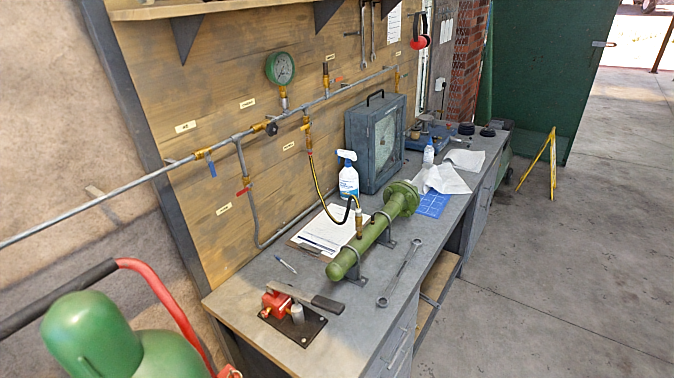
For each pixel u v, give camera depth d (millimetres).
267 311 965
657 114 4406
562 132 3206
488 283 2123
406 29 1769
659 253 2240
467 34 2843
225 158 1008
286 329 951
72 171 712
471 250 2167
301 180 1354
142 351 513
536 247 2375
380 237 1247
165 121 824
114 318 453
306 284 1109
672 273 2084
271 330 965
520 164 3439
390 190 1300
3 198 627
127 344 474
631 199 2795
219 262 1099
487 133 2036
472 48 3021
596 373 1592
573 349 1706
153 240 915
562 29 2854
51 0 609
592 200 2819
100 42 666
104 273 676
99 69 704
